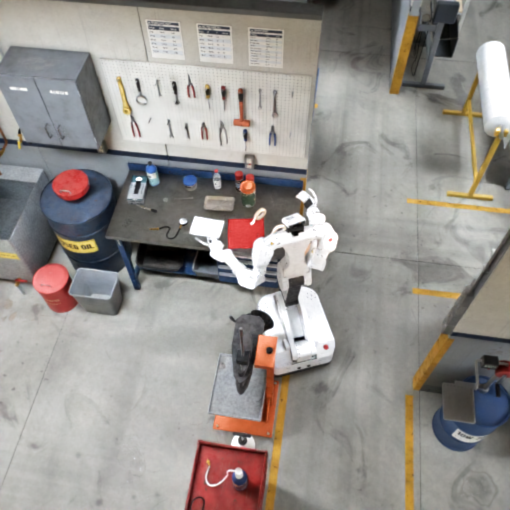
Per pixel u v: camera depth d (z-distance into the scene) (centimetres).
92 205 444.7
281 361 426.9
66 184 435.6
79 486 407.6
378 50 681.5
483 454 414.1
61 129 389.9
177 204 438.7
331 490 402.4
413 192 555.5
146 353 465.0
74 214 440.0
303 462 413.7
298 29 328.5
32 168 475.2
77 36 358.0
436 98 631.4
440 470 408.5
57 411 439.1
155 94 387.6
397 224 533.9
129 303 491.9
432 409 433.7
